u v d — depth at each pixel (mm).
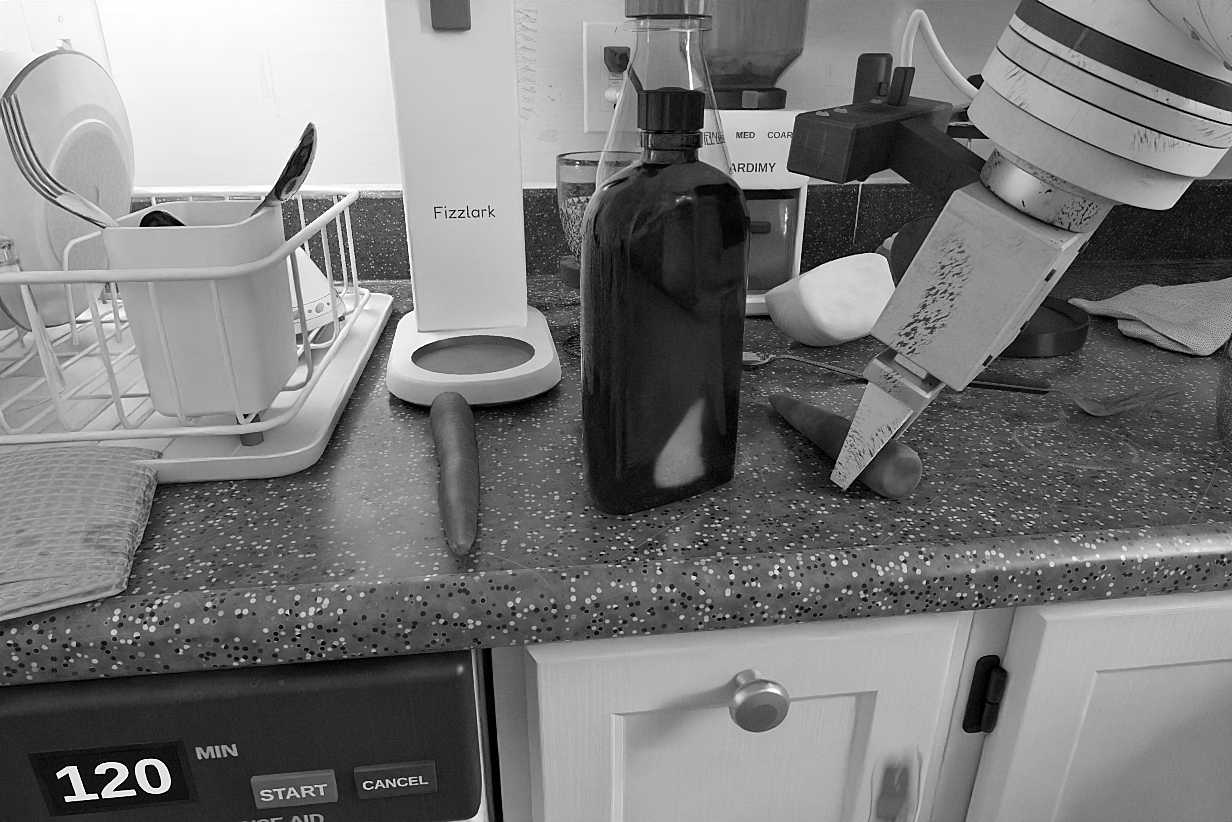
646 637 427
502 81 600
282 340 516
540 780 450
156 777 392
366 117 865
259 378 478
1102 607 456
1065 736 488
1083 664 466
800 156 365
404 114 596
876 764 477
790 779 481
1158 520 430
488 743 481
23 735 374
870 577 393
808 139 360
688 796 475
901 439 524
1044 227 340
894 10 889
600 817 466
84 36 800
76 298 642
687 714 451
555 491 458
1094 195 330
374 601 368
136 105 833
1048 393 601
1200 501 449
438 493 455
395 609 367
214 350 462
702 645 428
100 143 619
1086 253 1008
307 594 367
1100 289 893
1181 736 509
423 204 623
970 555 402
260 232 473
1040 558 404
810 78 906
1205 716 504
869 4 883
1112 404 563
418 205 623
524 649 421
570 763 447
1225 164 1007
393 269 910
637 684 431
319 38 830
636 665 426
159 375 464
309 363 536
